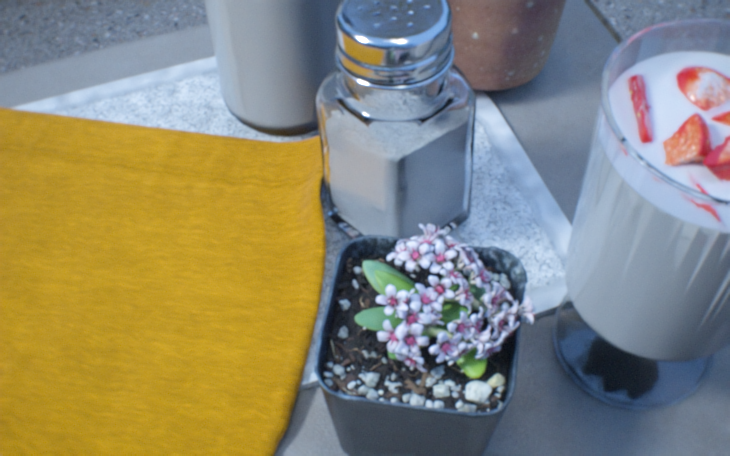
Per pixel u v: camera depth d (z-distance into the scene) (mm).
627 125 248
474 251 290
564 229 365
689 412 315
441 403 265
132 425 312
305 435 316
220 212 372
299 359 326
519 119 410
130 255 359
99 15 1376
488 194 378
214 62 438
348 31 290
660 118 249
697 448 306
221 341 333
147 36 1337
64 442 308
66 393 319
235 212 372
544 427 314
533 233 364
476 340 266
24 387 320
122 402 317
